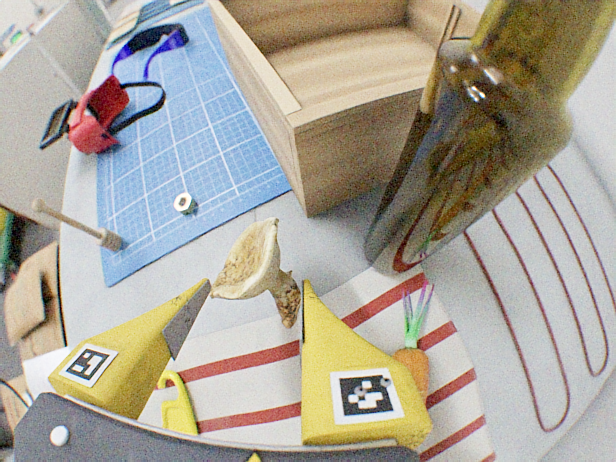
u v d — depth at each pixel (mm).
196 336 193
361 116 124
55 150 554
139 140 269
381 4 280
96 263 218
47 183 613
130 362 64
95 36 635
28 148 465
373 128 139
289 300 138
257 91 160
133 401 58
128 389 57
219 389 177
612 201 215
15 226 1262
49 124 214
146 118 283
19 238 1216
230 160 247
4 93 285
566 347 164
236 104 276
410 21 306
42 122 450
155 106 242
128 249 219
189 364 184
